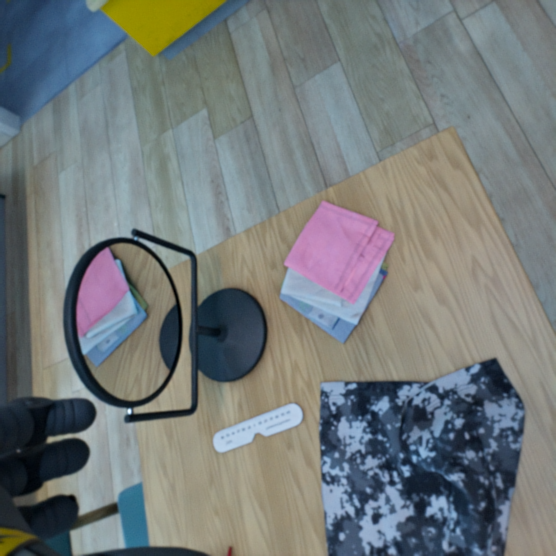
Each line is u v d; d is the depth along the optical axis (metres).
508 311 0.507
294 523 0.575
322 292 0.605
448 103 1.379
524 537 0.455
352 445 0.557
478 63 1.360
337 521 0.547
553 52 1.259
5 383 2.178
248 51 1.859
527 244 1.185
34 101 2.656
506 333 0.503
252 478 0.617
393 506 0.517
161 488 0.689
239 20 1.928
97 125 2.280
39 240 2.312
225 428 0.656
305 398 0.604
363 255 0.596
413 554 0.494
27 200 2.453
